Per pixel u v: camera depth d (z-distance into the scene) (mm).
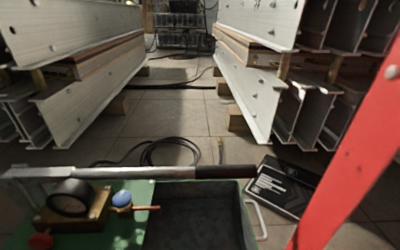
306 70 788
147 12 5344
